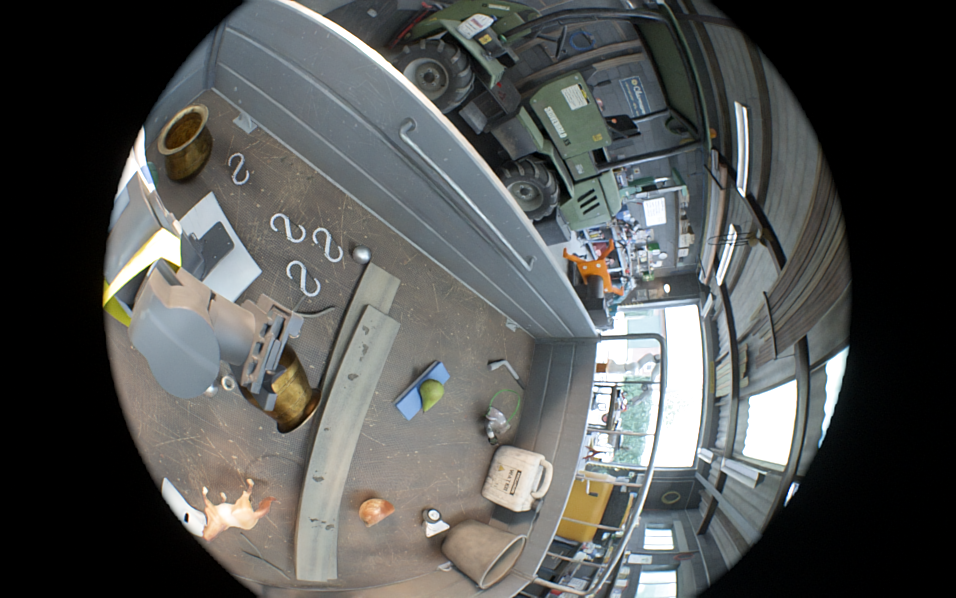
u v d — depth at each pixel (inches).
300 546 6.27
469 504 25.11
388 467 17.84
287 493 9.31
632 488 123.68
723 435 82.63
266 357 5.28
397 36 34.33
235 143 8.49
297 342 14.03
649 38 22.97
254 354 5.16
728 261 82.21
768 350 33.43
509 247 18.15
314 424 13.10
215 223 8.19
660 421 22.21
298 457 11.59
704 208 114.46
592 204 72.14
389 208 19.39
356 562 10.03
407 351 22.12
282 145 12.41
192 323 1.98
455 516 22.65
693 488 81.48
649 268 191.51
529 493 24.62
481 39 31.63
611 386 86.49
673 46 16.15
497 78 40.39
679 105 37.39
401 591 9.72
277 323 5.90
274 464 9.64
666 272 198.63
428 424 22.69
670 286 195.78
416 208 18.72
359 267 19.02
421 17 28.83
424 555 16.71
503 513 27.73
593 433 94.42
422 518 18.81
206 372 2.28
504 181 65.45
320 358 15.36
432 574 15.56
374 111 10.45
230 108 6.51
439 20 23.13
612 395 84.12
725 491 40.13
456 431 25.66
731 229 70.75
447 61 33.72
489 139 80.37
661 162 105.32
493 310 33.95
